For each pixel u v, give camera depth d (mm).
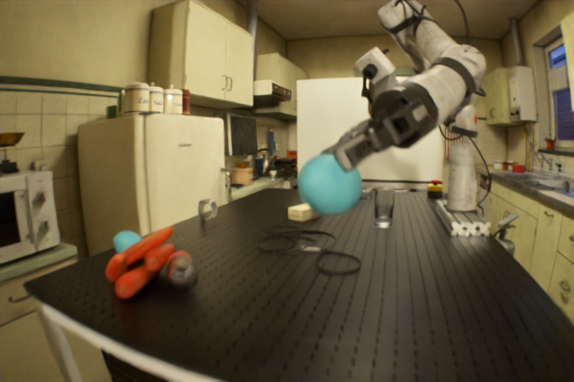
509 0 2194
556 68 2112
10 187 709
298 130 2291
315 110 2234
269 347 377
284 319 451
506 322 365
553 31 1918
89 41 1335
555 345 273
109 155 1230
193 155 1396
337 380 307
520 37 2674
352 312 464
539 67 2421
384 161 2121
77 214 1363
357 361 340
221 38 2087
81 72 1324
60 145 1244
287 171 3230
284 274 623
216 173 1592
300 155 2307
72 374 496
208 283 573
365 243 809
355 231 918
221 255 729
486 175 2835
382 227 950
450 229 835
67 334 858
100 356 992
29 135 1062
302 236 883
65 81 1228
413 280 563
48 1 1014
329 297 520
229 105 2512
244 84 2477
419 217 1053
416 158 2048
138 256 610
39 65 1064
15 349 621
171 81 1772
